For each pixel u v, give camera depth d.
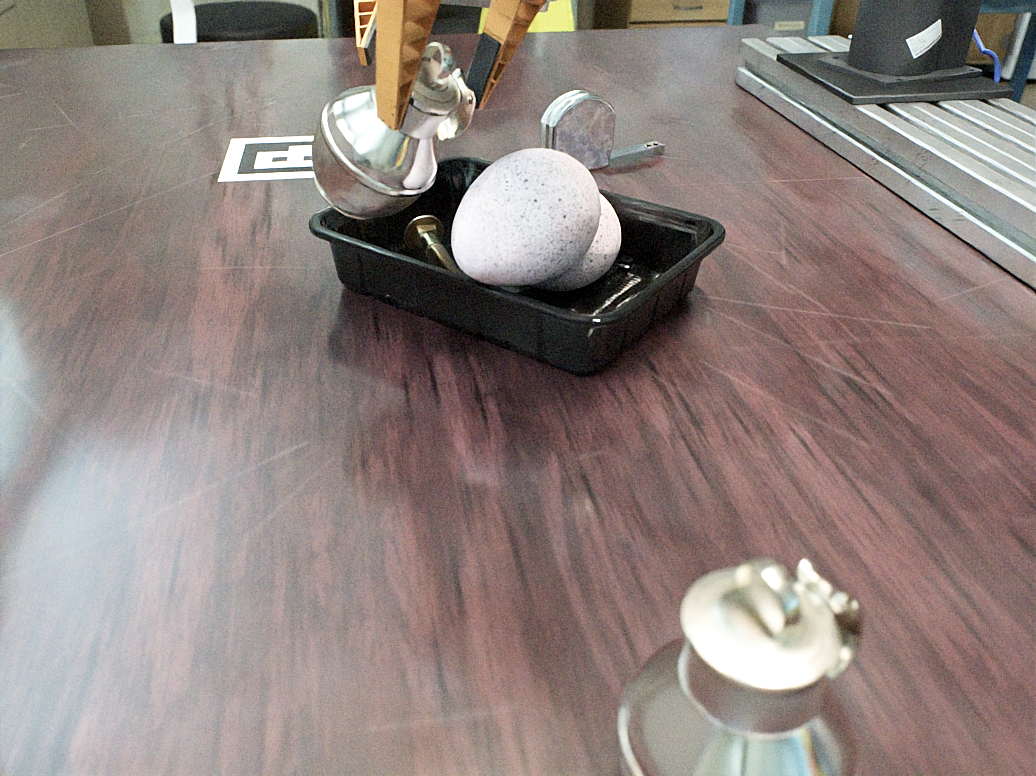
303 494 0.346
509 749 0.254
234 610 0.297
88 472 0.356
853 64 0.693
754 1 4.003
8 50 0.930
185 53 0.923
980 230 0.528
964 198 0.550
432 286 0.439
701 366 0.425
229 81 0.836
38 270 0.505
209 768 0.249
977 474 0.358
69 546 0.321
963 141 0.578
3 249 0.528
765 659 0.191
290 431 0.380
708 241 0.450
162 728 0.259
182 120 0.736
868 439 0.377
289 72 0.863
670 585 0.307
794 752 0.198
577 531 0.329
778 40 0.812
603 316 0.385
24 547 0.321
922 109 0.637
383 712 0.264
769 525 0.332
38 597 0.301
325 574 0.310
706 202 0.595
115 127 0.720
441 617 0.295
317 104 0.776
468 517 0.335
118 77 0.845
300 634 0.288
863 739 0.257
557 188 0.389
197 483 0.351
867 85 0.666
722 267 0.513
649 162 0.659
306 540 0.324
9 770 0.248
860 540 0.326
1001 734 0.259
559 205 0.388
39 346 0.436
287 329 0.451
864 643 0.287
